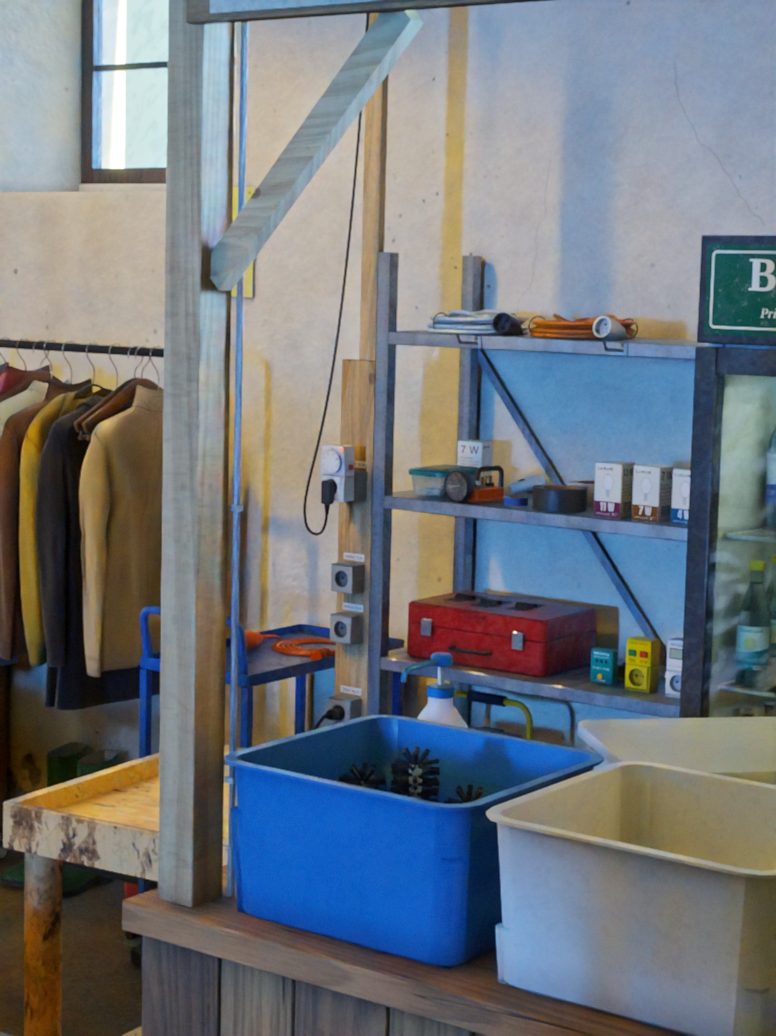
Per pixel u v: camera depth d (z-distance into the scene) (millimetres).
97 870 5341
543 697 4881
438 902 2305
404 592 5101
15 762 6021
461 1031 2258
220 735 2531
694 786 2453
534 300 4797
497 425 4891
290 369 5262
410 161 4976
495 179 4831
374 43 2245
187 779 2503
